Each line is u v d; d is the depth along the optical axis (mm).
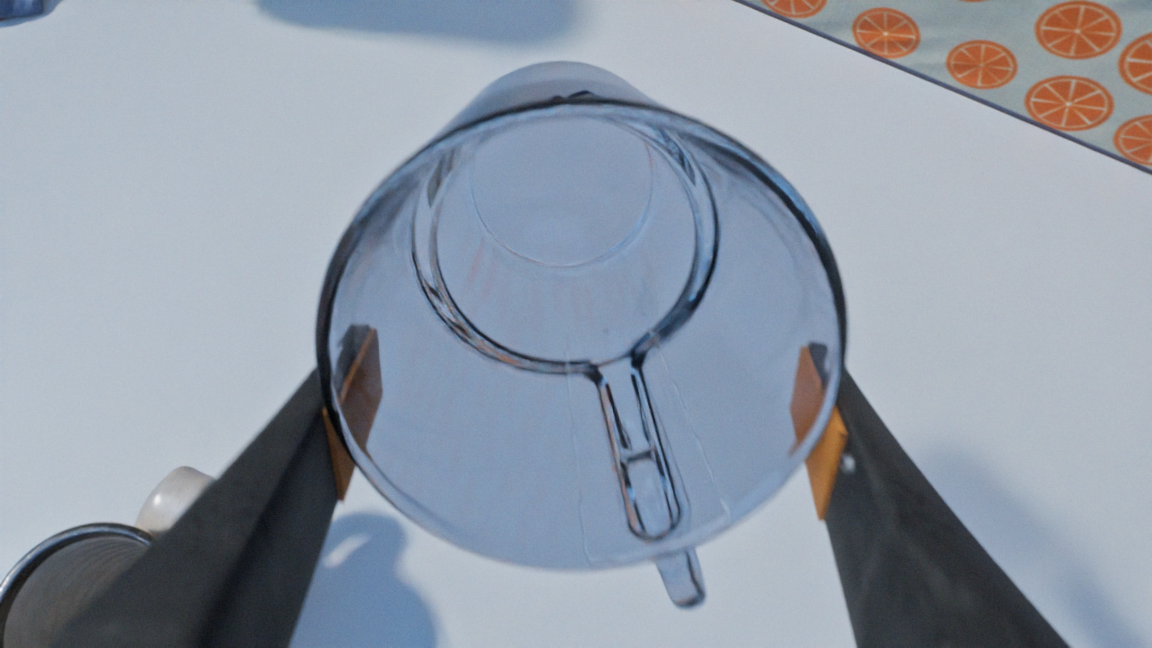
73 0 549
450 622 430
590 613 435
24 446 448
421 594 434
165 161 512
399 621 429
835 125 548
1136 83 496
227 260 492
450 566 440
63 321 474
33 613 340
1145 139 528
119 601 102
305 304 485
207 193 506
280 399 465
